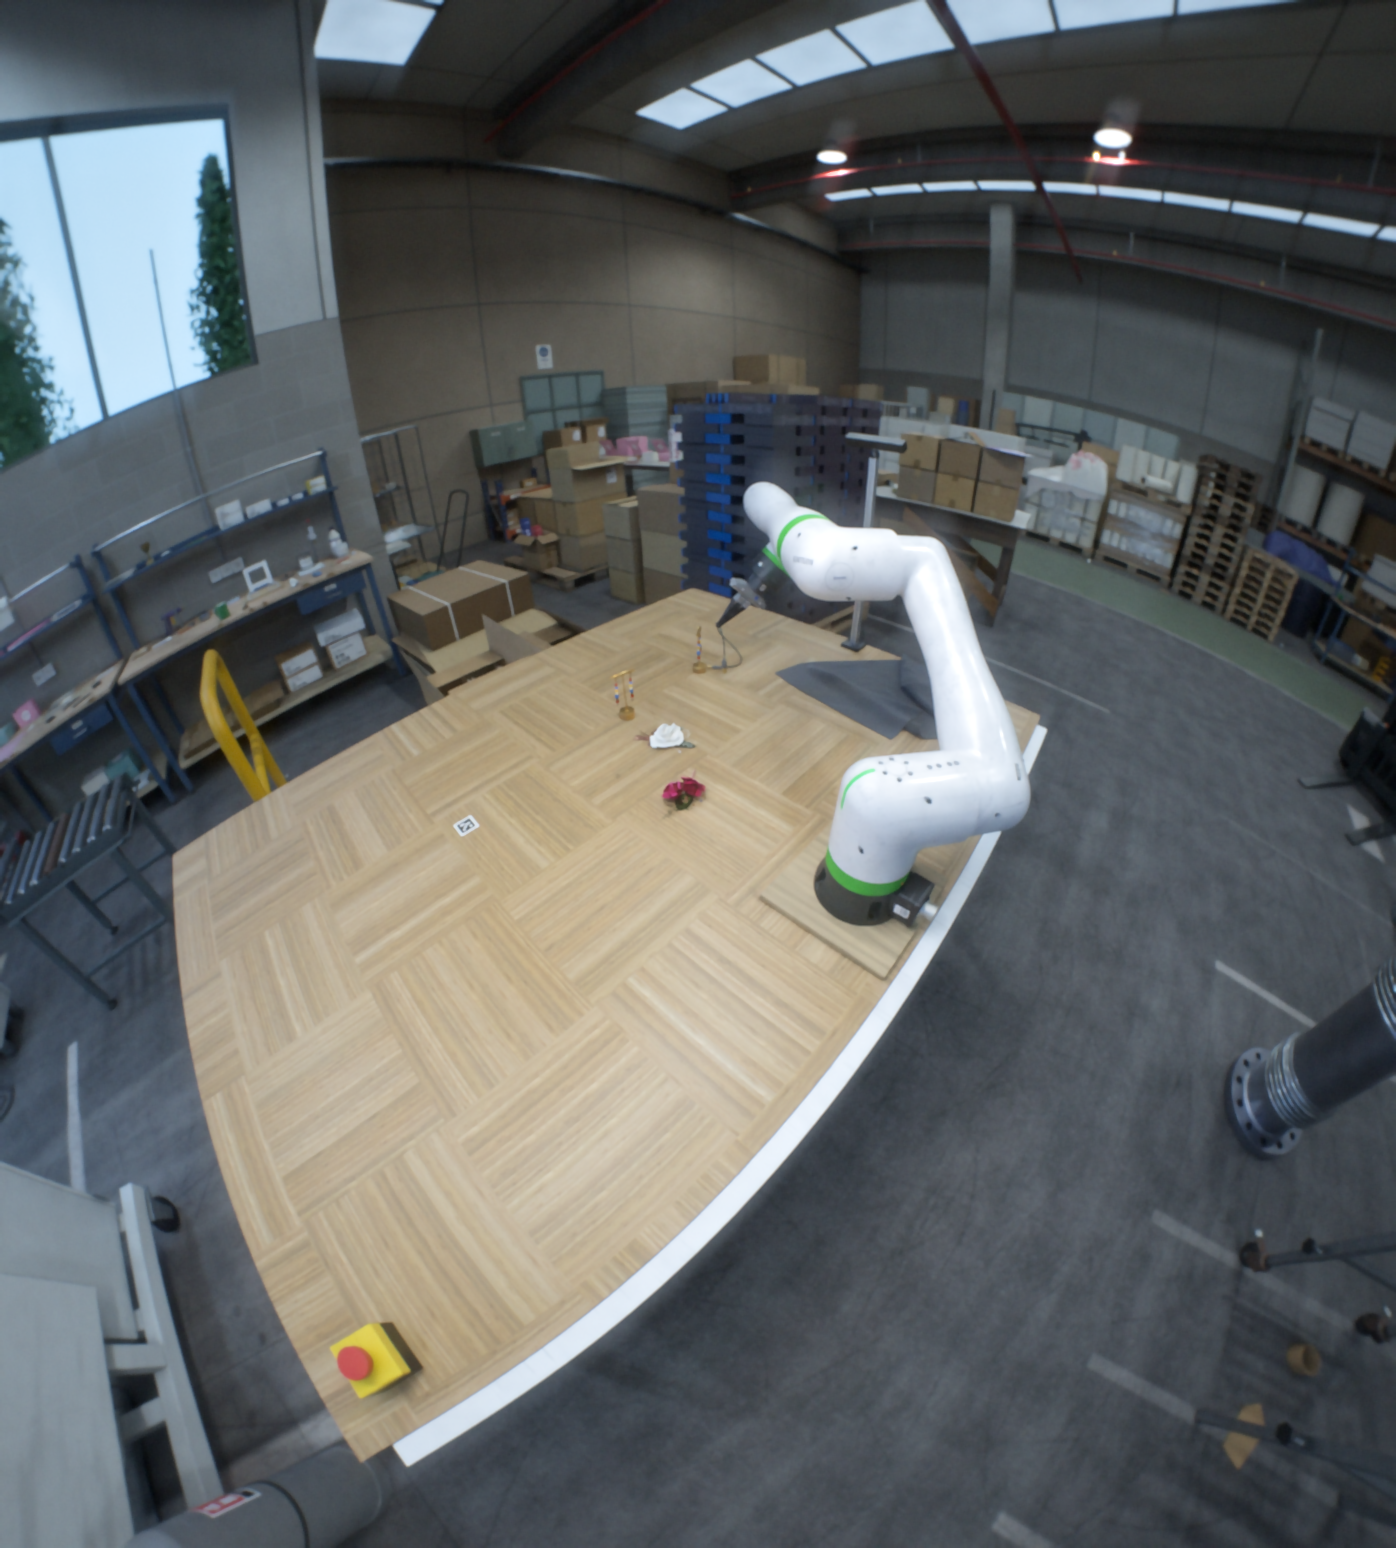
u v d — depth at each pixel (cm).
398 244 350.6
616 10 153.7
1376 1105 58.8
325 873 87.6
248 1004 64.3
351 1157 48.5
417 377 464.9
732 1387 66.2
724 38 199.5
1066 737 248.0
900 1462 44.1
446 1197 46.3
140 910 172.2
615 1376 69.0
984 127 274.9
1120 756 232.5
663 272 590.0
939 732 73.3
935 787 62.5
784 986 69.2
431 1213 44.5
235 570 259.2
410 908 81.6
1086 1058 119.3
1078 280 548.9
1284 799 190.0
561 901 82.7
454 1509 35.4
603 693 133.0
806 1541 31.8
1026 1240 82.9
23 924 92.3
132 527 193.1
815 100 299.9
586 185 432.2
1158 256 374.1
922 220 614.2
